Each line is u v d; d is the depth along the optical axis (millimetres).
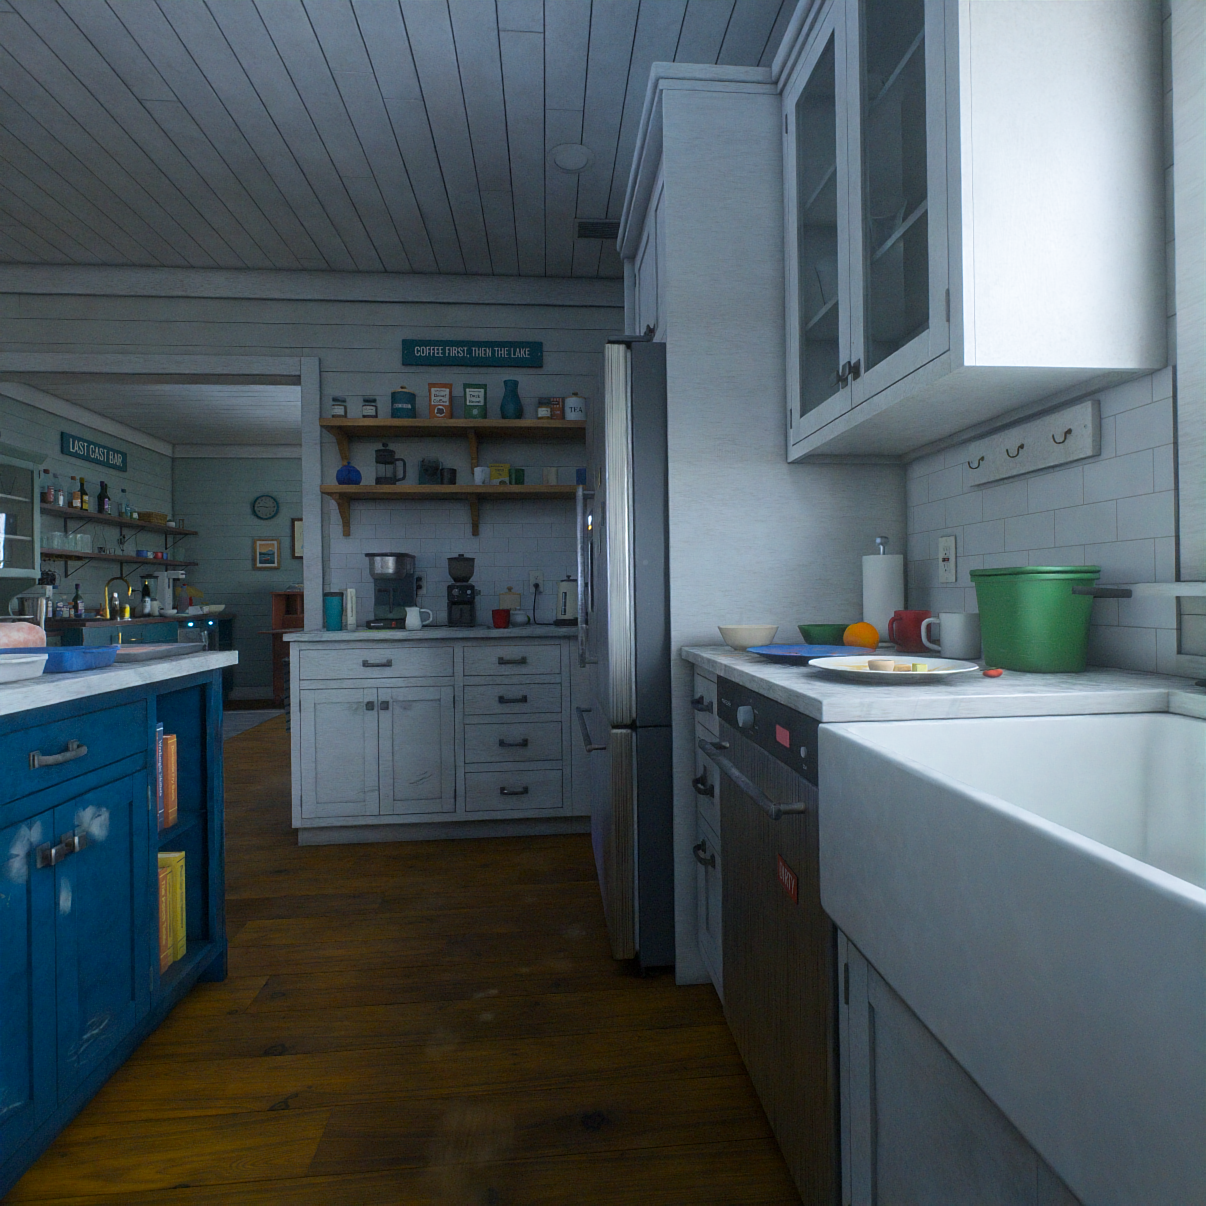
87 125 2409
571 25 2016
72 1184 1257
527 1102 1444
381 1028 1699
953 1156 699
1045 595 1152
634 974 1925
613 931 1881
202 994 1857
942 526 1753
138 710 1539
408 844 2965
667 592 1894
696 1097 1451
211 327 3472
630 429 1897
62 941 1290
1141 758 937
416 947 2091
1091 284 1112
